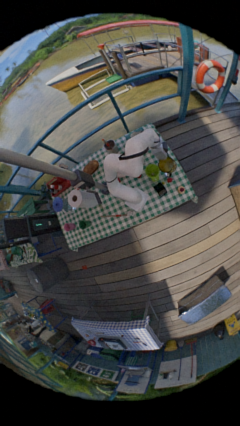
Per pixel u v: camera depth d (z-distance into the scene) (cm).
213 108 112.4
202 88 64.4
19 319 373.1
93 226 99.5
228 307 99.8
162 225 151.3
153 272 154.8
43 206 221.5
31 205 173.0
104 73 225.8
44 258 225.7
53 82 207.8
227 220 120.0
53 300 215.8
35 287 139.5
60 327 236.7
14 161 24.9
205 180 131.7
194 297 118.3
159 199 83.0
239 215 107.2
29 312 170.6
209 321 110.0
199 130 129.4
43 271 150.4
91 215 100.0
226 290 86.0
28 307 172.9
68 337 207.6
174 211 146.3
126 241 166.8
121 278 169.0
